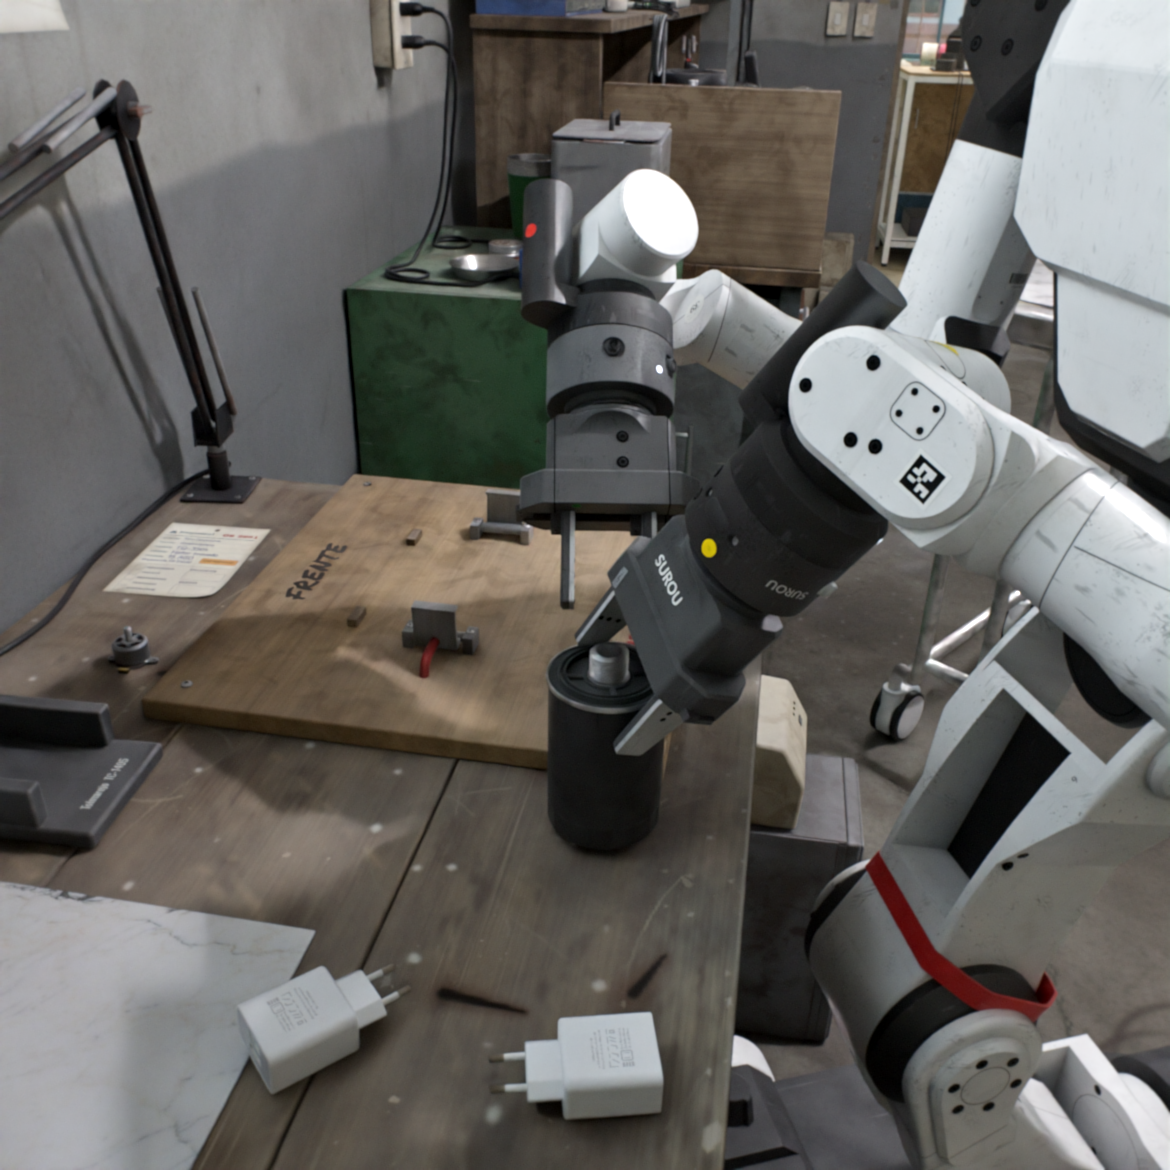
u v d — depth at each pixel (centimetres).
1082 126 63.5
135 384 112.9
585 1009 61.7
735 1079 121.2
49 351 99.0
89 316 104.2
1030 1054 83.3
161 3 110.5
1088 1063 113.9
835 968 89.3
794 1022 153.6
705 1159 54.0
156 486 118.9
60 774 76.0
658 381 73.1
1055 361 73.8
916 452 48.8
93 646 93.5
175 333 108.7
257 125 132.7
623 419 72.7
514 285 166.4
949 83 593.7
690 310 83.1
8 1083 56.4
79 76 99.1
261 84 132.6
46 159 95.9
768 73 461.5
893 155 613.0
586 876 70.9
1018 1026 81.2
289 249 144.7
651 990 62.9
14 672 89.8
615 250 74.3
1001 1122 85.1
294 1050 55.6
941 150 609.6
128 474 113.4
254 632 92.6
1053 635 85.5
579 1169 53.3
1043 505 47.8
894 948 84.8
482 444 170.8
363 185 167.4
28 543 98.9
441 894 69.2
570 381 72.7
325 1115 55.6
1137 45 59.3
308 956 64.5
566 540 71.6
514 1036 60.0
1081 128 63.6
